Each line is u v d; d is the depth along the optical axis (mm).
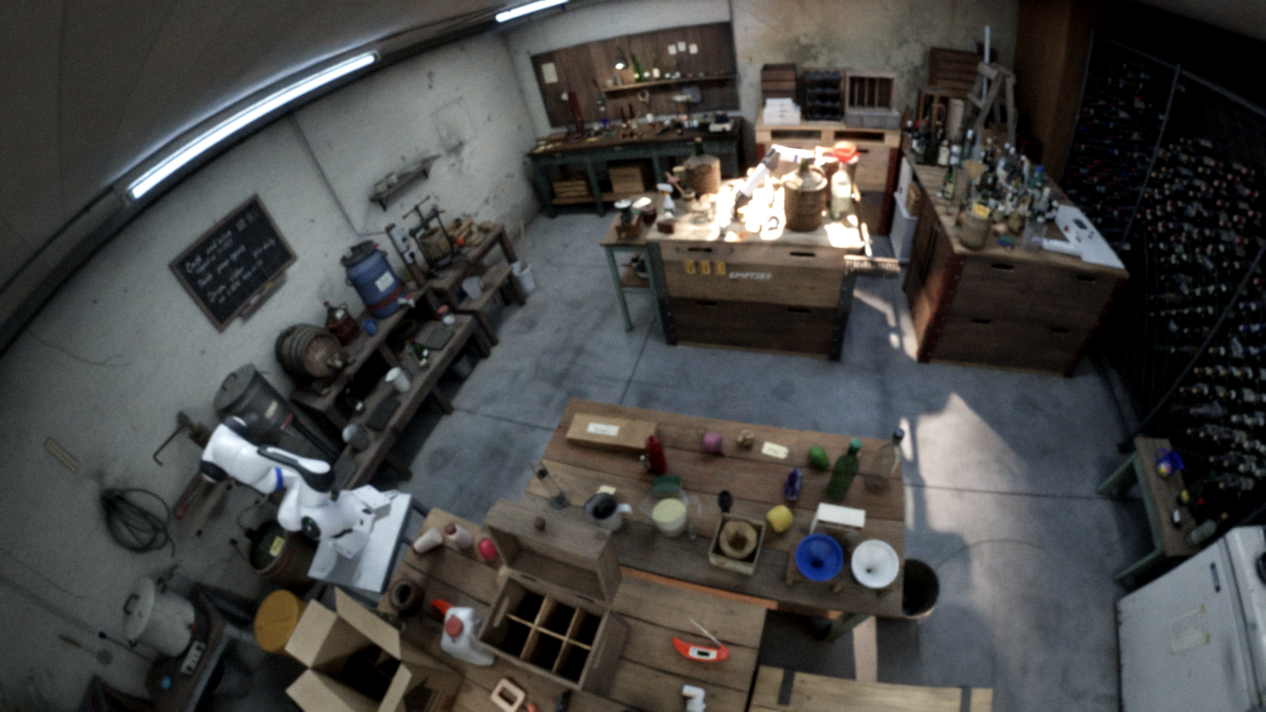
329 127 2439
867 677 1358
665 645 994
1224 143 724
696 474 1415
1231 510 698
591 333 3290
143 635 1074
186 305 1729
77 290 1108
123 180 699
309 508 963
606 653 889
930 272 2253
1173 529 860
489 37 3757
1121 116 1467
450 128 3545
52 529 907
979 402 2101
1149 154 1247
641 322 3258
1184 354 1089
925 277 2361
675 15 3369
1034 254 1681
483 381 3165
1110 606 1071
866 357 2556
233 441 945
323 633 847
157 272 1540
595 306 3520
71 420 1092
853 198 2451
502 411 2907
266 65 749
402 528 1481
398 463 2536
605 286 3691
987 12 2271
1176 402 1237
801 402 2443
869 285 3018
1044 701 964
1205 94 762
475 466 2613
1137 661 758
